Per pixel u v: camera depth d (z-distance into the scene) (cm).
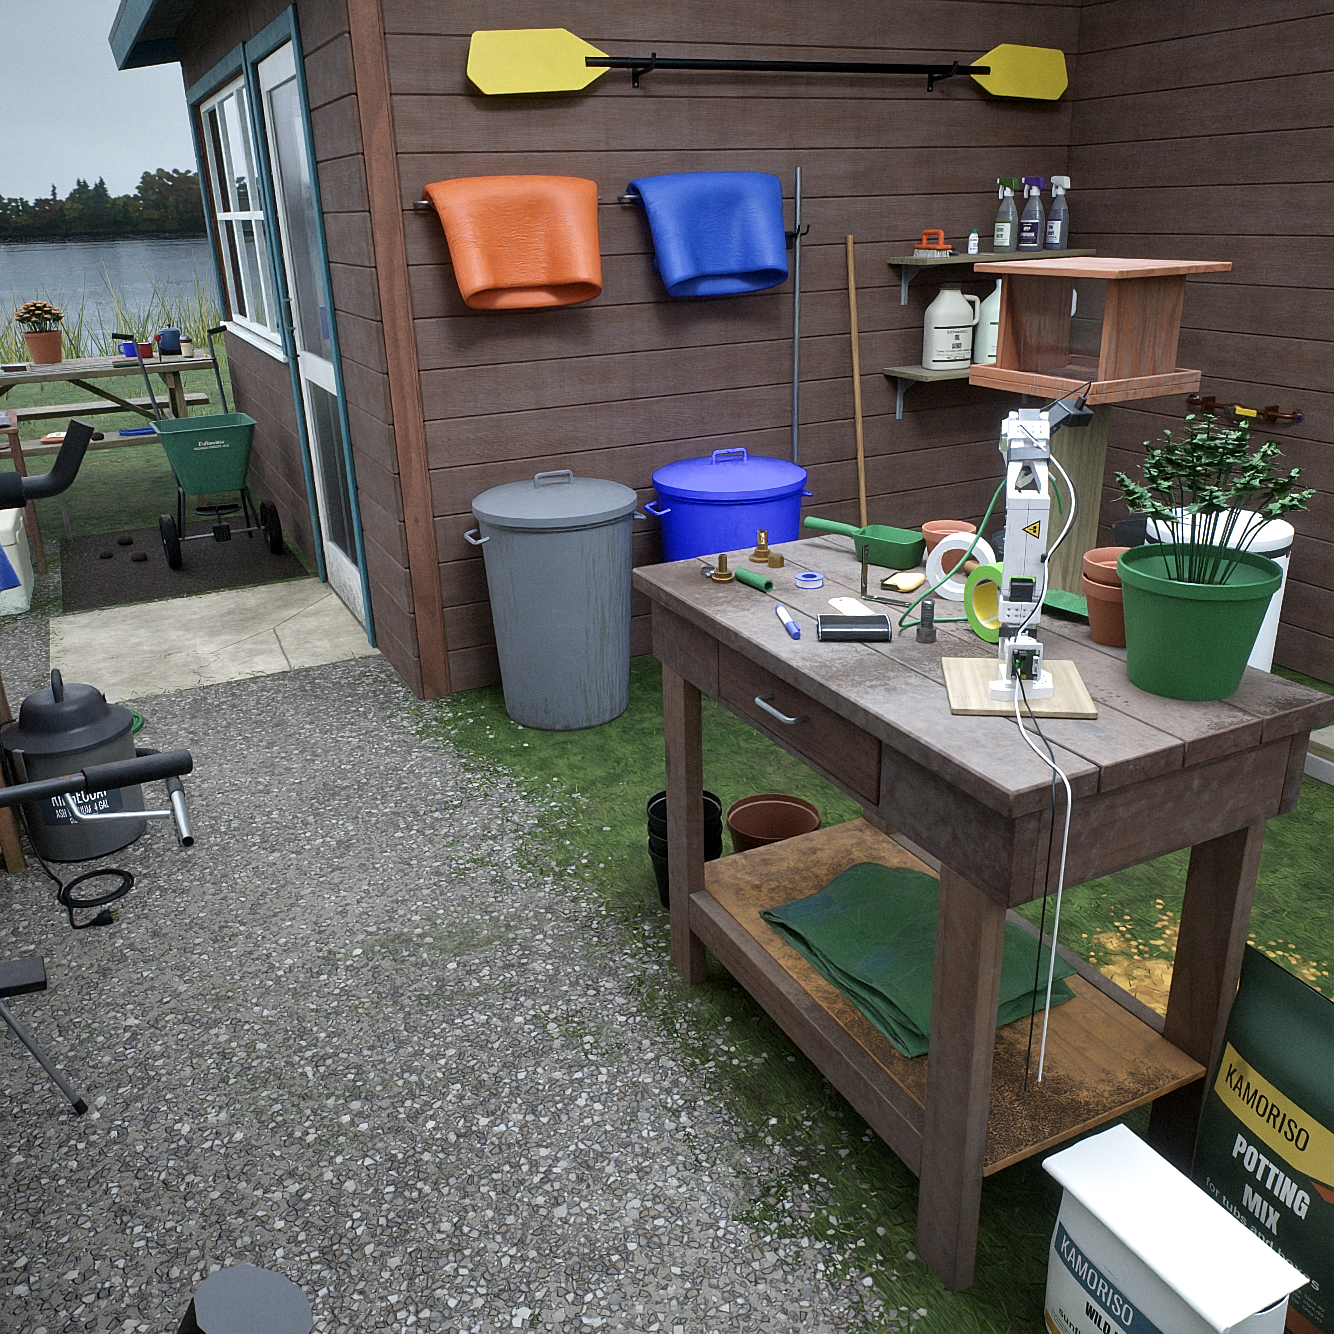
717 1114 207.7
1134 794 147.9
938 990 160.9
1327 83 342.6
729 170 376.2
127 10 517.4
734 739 351.9
